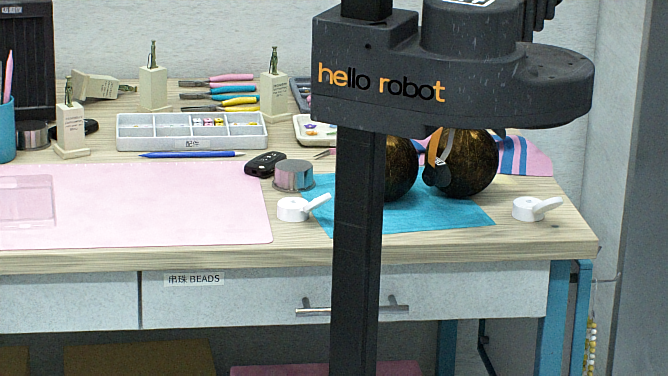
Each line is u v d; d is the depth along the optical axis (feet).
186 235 6.158
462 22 4.219
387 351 8.942
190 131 7.179
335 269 4.697
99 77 7.713
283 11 8.106
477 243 6.196
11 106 6.825
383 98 4.371
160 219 6.306
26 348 8.163
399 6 8.179
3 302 6.092
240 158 7.024
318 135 7.323
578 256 6.277
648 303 8.104
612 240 8.177
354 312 4.718
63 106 6.929
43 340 8.630
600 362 8.430
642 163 7.797
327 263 6.141
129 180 6.709
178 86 8.010
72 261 5.995
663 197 7.884
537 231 6.317
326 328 8.835
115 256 6.011
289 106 7.754
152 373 7.944
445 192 6.612
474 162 6.468
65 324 6.163
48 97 7.327
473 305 6.372
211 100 7.807
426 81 4.299
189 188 6.641
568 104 4.394
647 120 7.713
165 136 7.234
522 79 4.298
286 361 8.880
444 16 4.237
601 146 8.336
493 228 6.333
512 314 6.412
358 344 4.750
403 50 4.326
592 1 8.310
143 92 7.553
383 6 4.383
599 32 8.331
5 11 7.115
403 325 8.892
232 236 6.162
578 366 6.784
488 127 4.323
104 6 7.972
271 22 8.120
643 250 7.983
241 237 6.155
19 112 7.310
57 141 7.023
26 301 6.104
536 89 4.320
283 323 6.288
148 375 7.923
